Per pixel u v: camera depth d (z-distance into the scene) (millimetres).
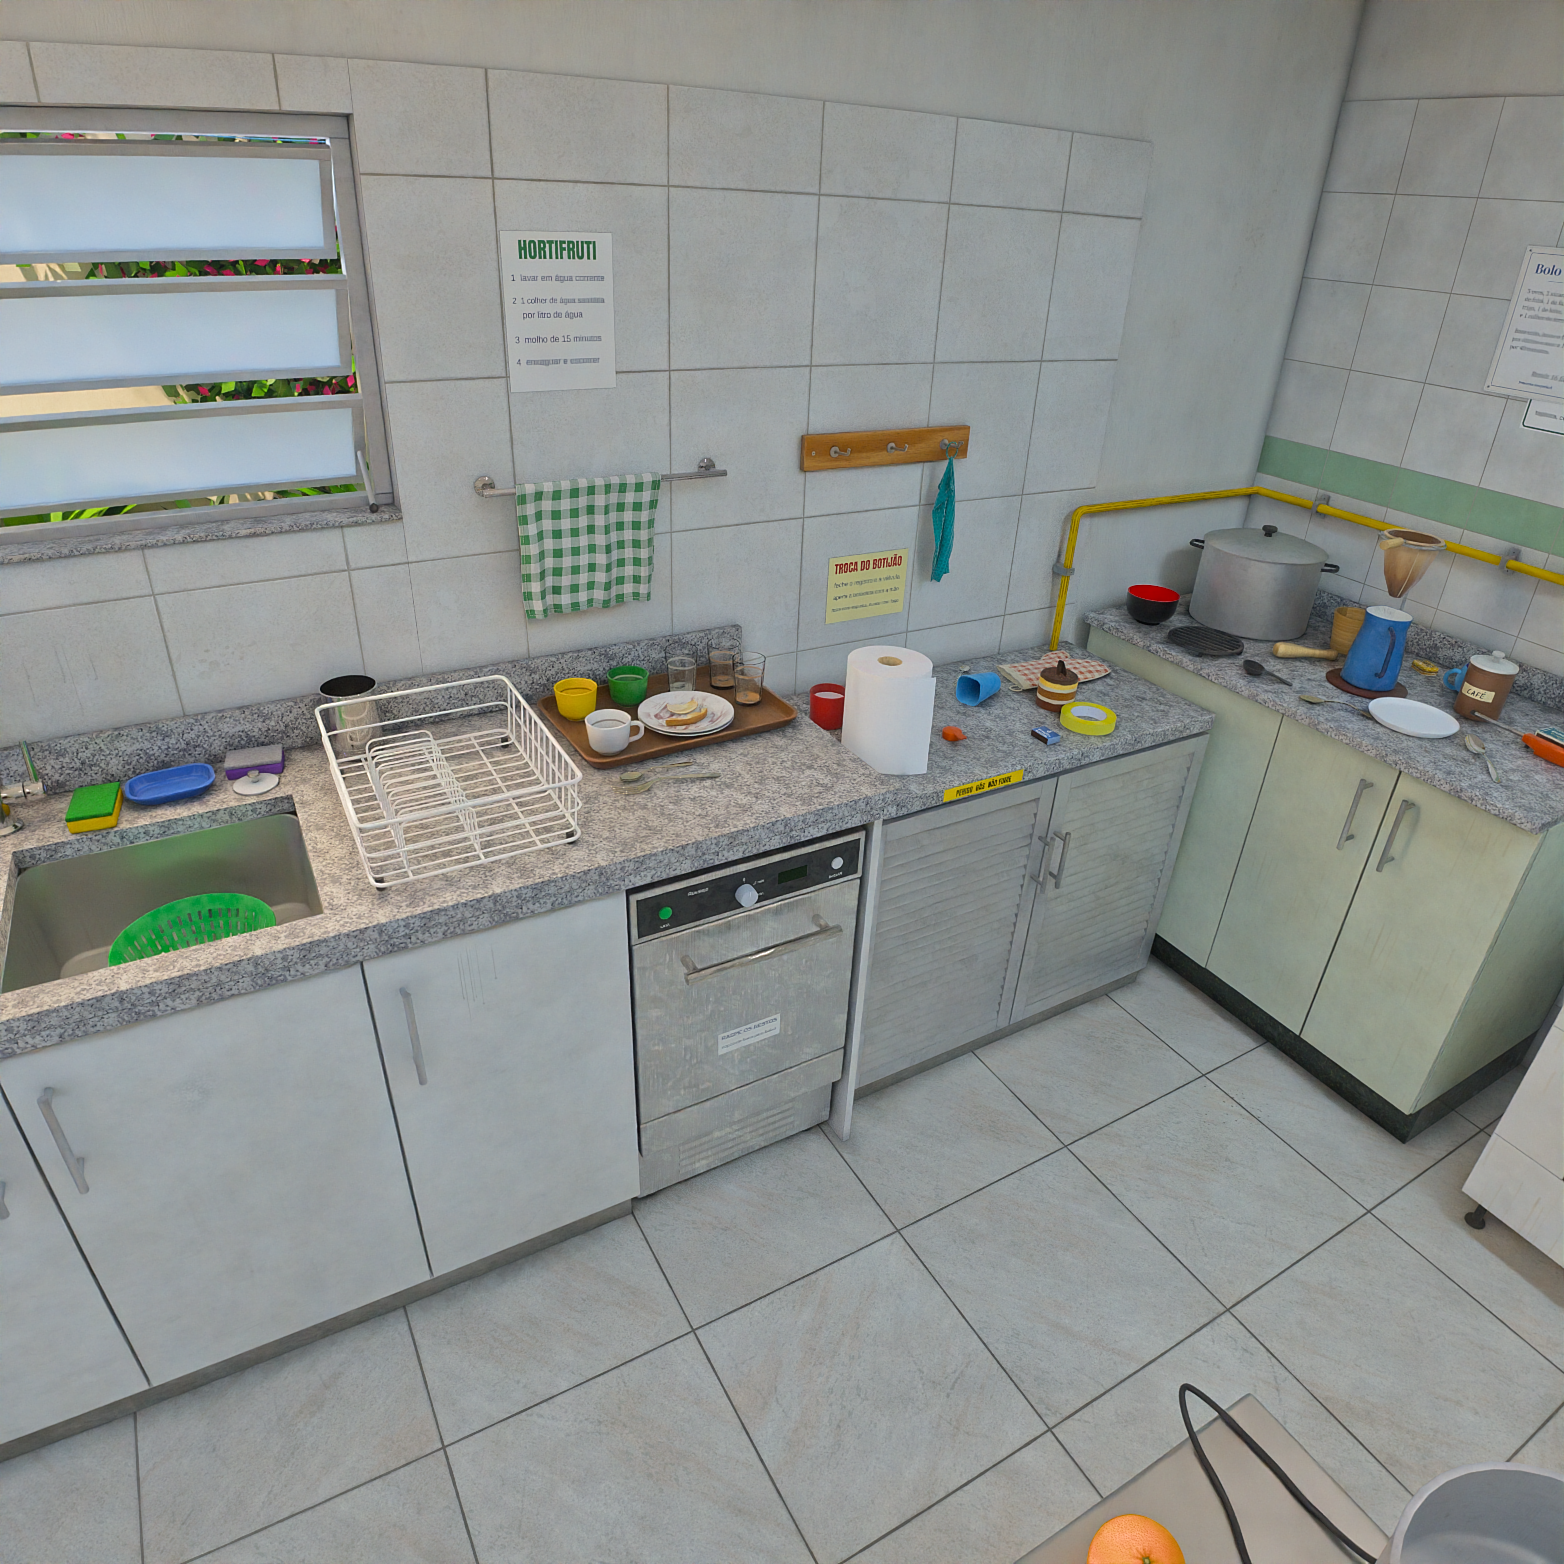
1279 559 2417
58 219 1369
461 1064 1554
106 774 1631
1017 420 2276
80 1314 1406
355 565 1710
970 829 2044
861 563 2236
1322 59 2255
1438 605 2421
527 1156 1713
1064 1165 2159
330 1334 1750
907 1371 1749
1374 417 2457
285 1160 1469
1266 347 2582
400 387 1621
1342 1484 1589
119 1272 1409
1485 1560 572
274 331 1560
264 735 1735
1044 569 2526
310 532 1650
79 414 1445
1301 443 2642
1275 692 2227
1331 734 2089
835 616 2266
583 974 1596
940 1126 2243
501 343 1667
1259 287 2476
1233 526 2834
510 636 1907
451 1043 1526
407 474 1686
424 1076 1474
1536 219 2049
